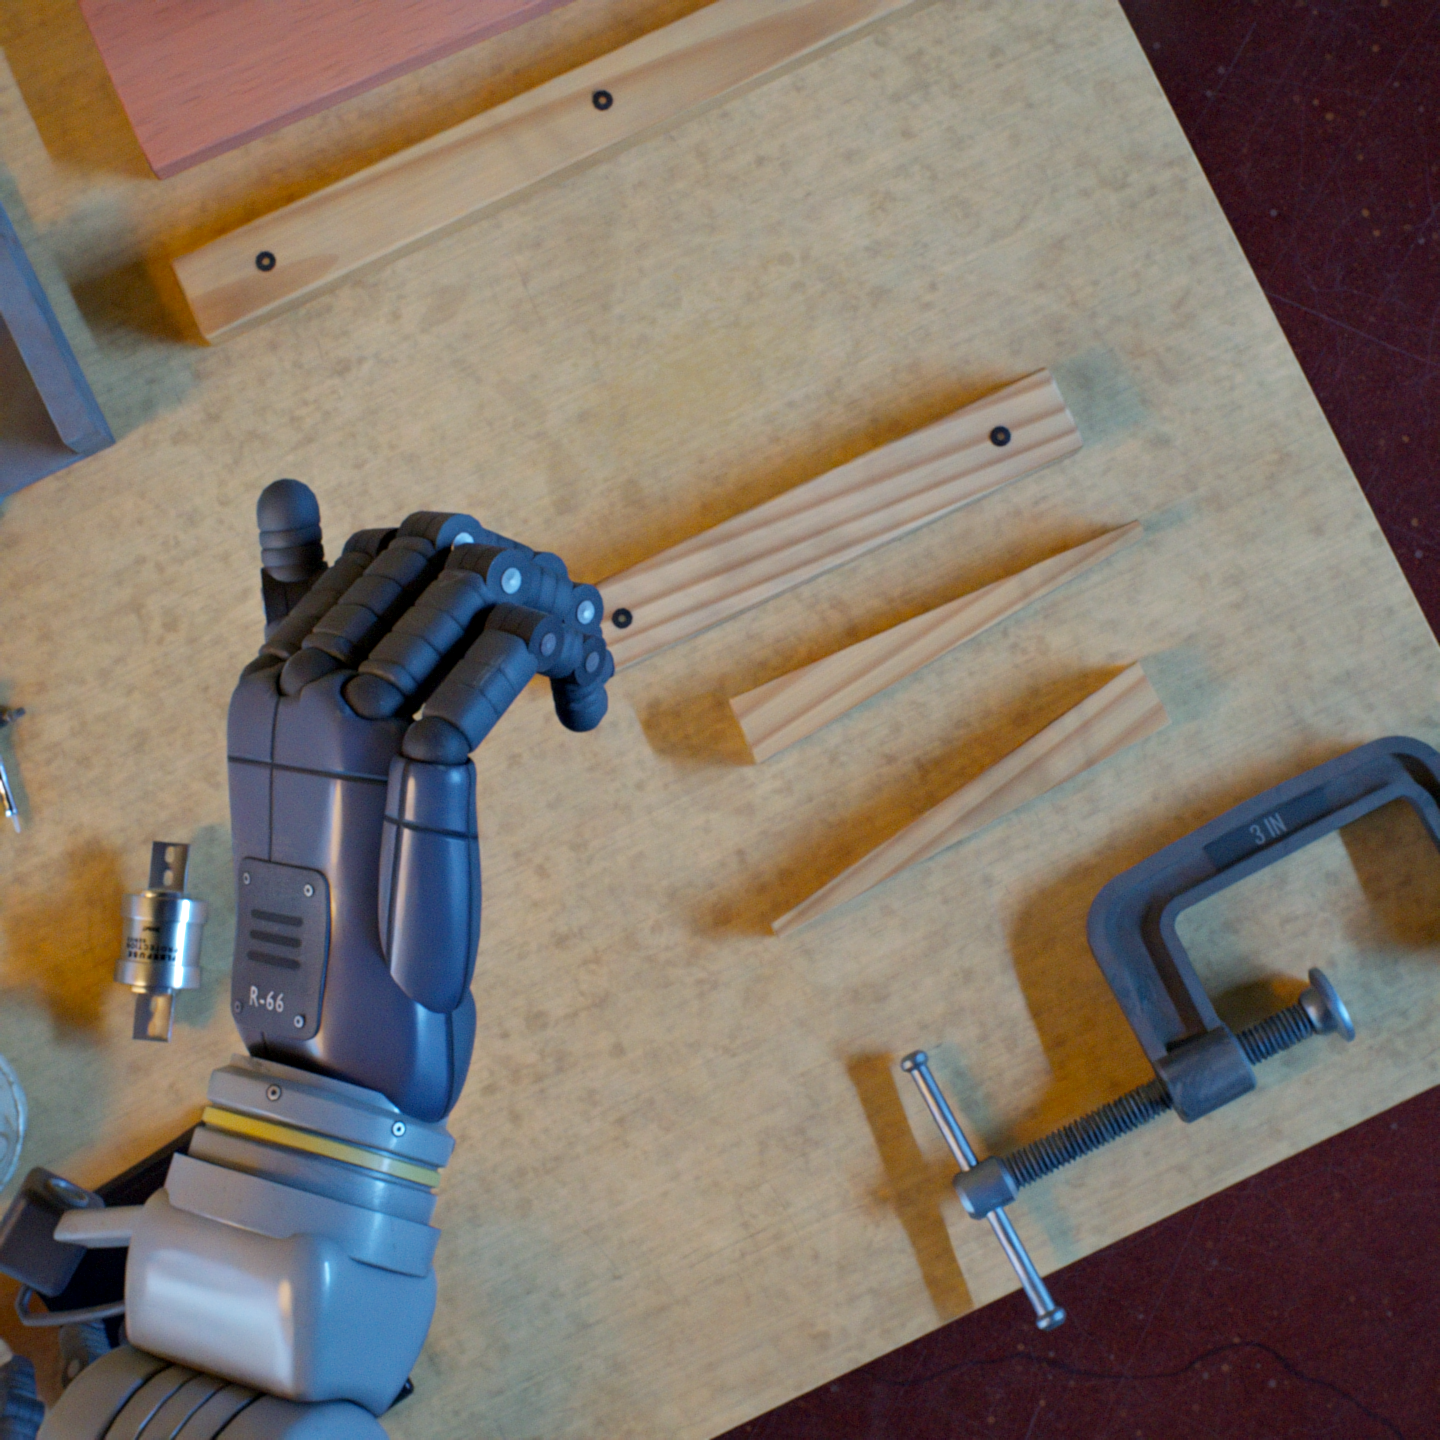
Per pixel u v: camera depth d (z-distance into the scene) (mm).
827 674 1197
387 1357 842
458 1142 1208
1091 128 1226
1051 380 1199
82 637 1217
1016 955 1211
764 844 1213
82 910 1212
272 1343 821
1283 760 1215
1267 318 1222
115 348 1222
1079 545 1200
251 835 852
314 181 1225
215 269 1201
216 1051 1209
